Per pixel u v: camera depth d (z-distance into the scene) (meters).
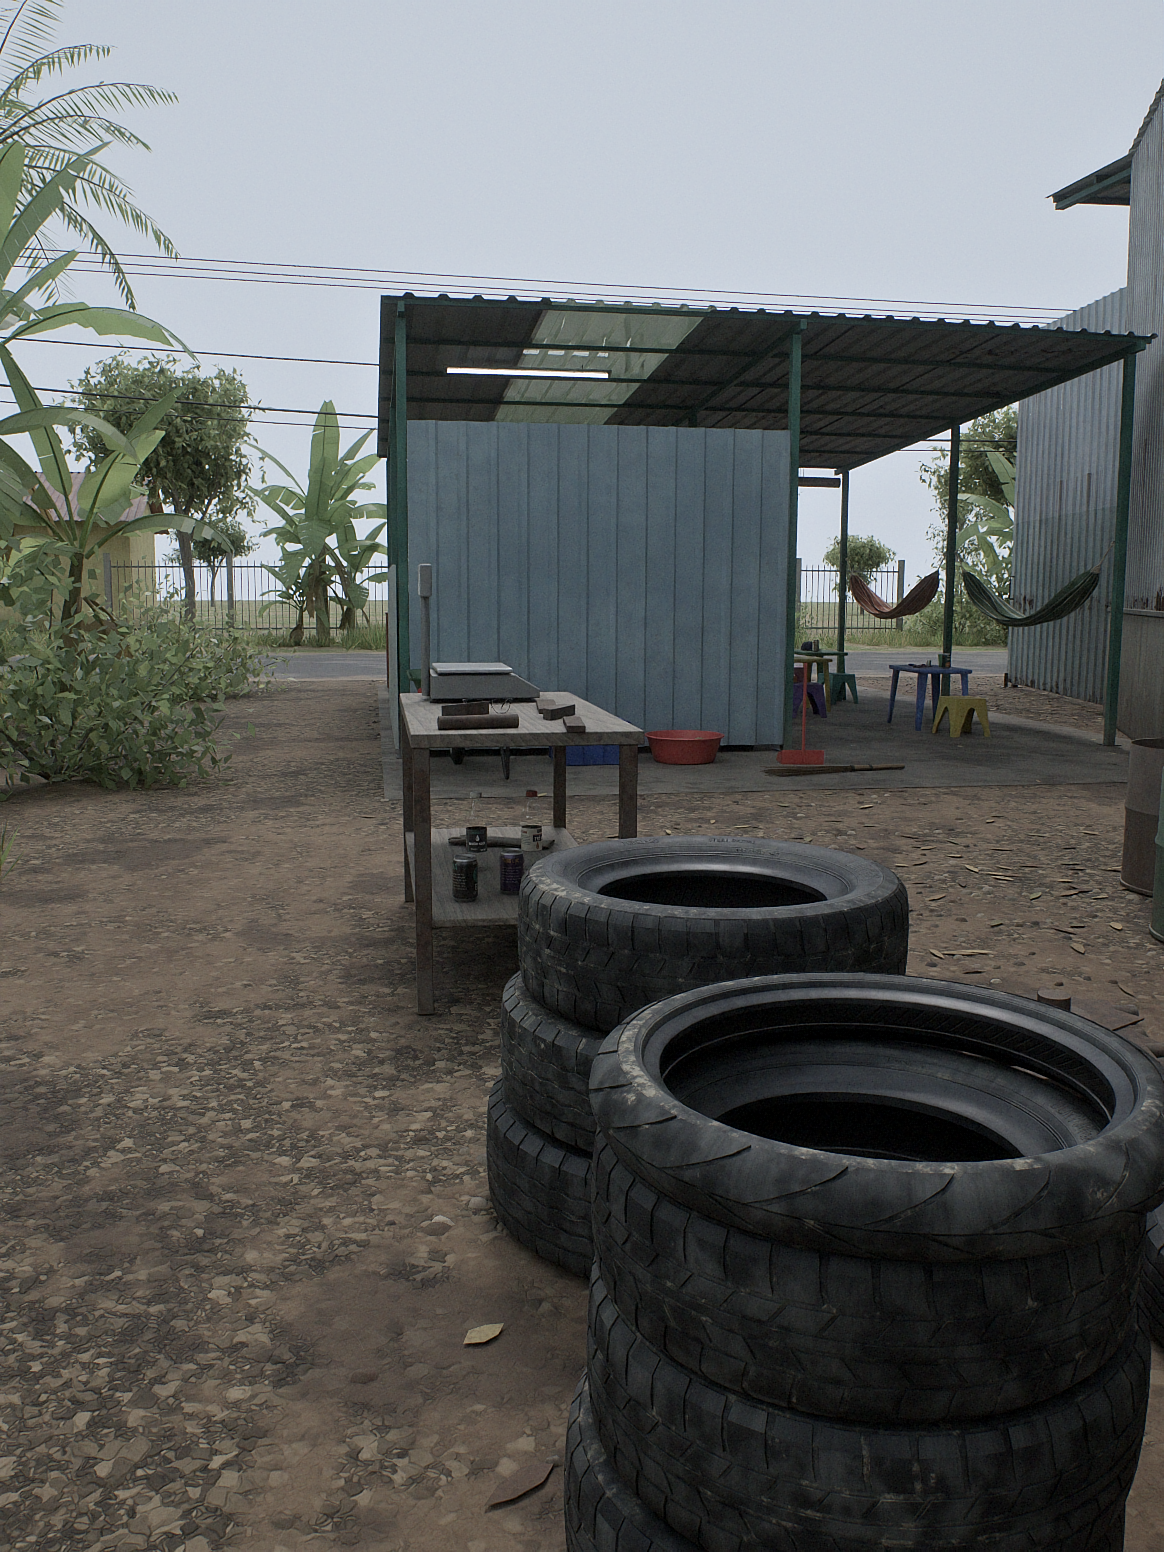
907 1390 0.965
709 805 6.102
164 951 3.576
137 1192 2.129
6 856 4.428
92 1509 1.367
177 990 3.227
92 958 3.498
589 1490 1.179
